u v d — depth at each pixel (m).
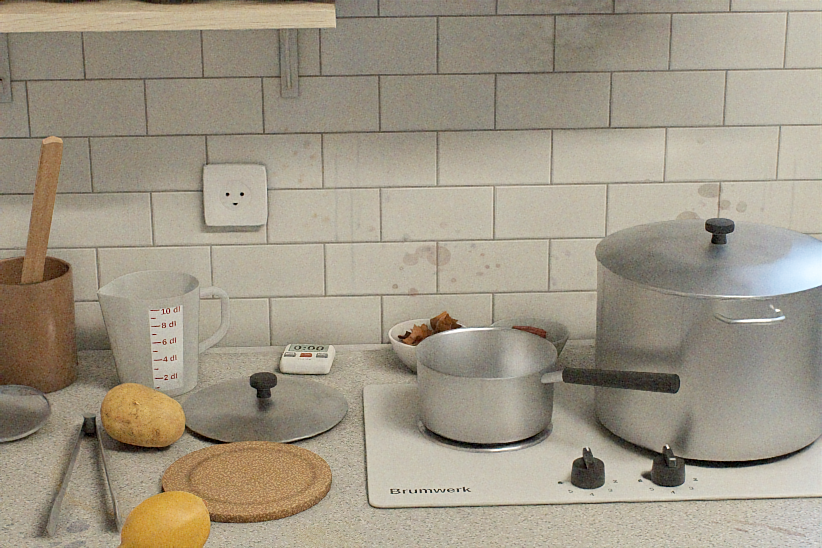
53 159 1.933
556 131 2.221
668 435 1.930
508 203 2.250
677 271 1.903
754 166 2.248
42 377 2.149
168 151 2.206
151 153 2.206
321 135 2.208
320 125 2.204
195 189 2.224
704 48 2.194
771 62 2.204
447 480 1.905
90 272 2.255
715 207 2.264
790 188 2.261
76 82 2.171
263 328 2.291
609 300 1.953
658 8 2.174
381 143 2.215
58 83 2.171
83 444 2.016
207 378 2.206
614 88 2.206
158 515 1.692
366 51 2.175
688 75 2.205
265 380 2.068
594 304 2.301
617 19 2.177
